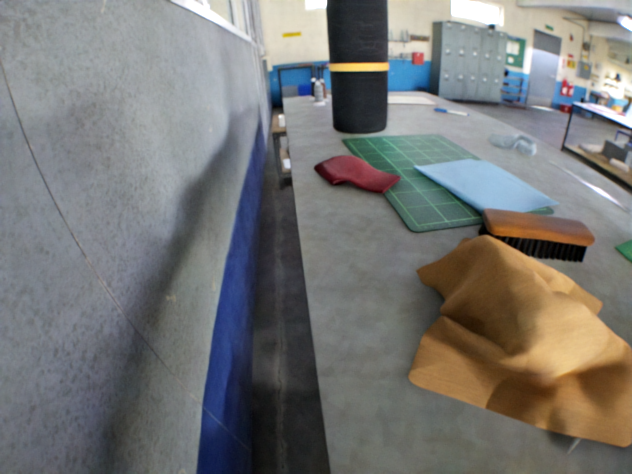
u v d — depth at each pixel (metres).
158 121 0.488
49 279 0.212
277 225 1.890
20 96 0.165
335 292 0.302
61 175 0.236
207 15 0.818
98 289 0.290
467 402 0.190
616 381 0.144
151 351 0.388
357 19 0.556
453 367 0.216
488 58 4.838
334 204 0.451
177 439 0.395
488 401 0.186
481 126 0.836
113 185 0.340
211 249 0.781
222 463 0.551
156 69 0.469
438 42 4.781
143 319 0.383
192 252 0.632
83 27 0.236
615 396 0.136
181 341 0.502
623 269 0.269
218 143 0.967
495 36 4.416
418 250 0.345
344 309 0.283
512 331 0.183
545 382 0.184
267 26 4.650
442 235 0.366
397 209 0.422
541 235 0.292
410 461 0.163
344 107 0.715
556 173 0.524
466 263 0.241
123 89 0.357
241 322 1.018
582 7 2.774
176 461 0.368
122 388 0.296
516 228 0.299
